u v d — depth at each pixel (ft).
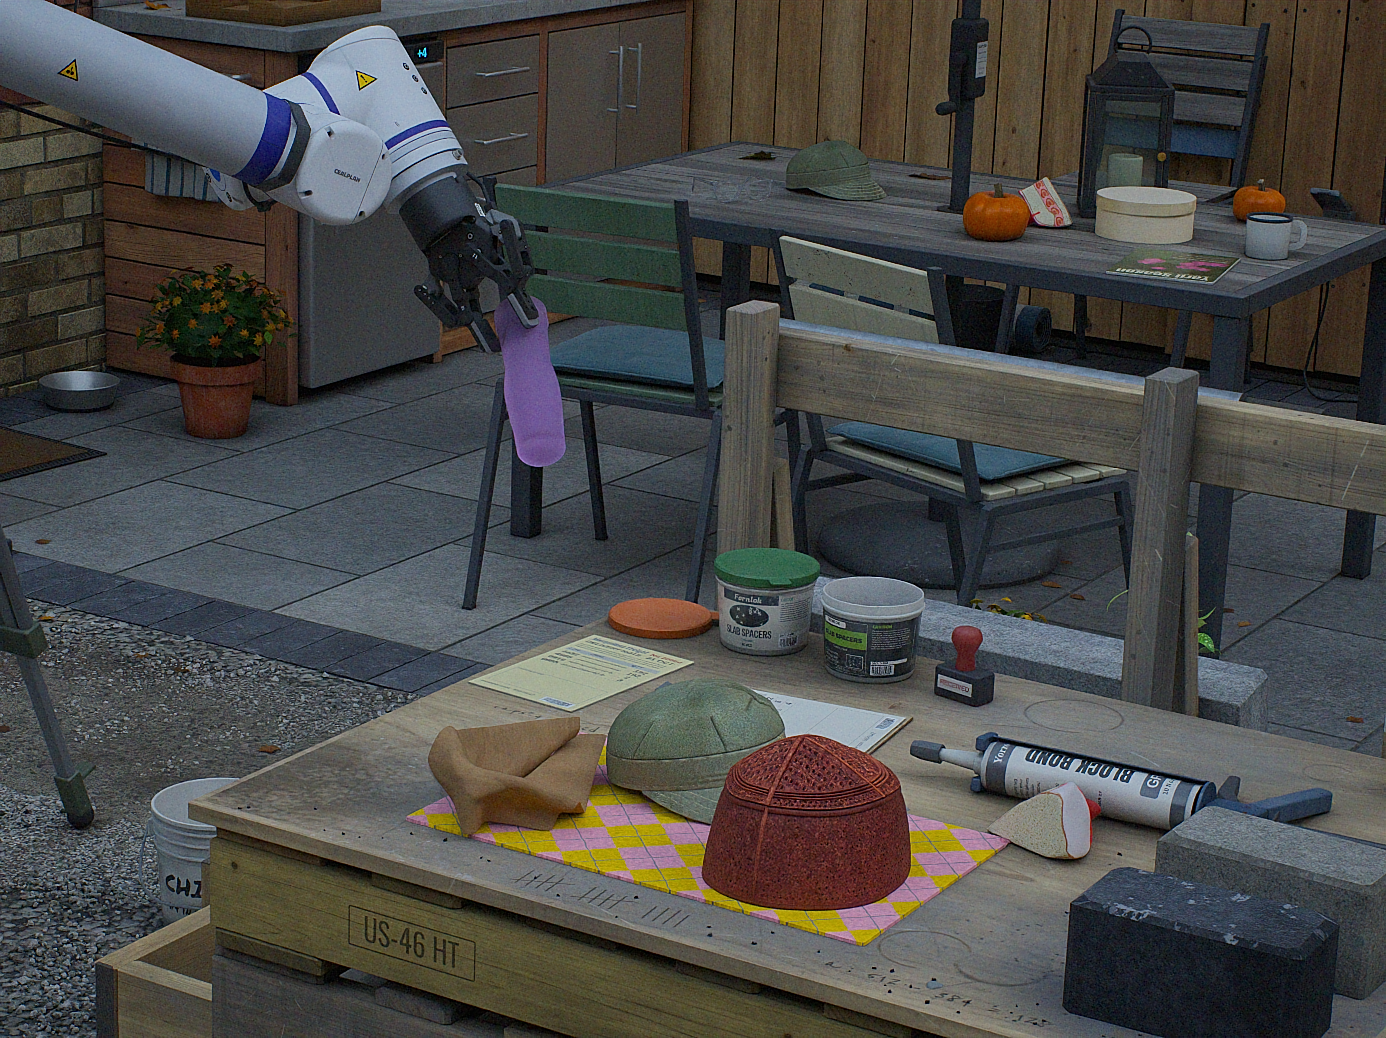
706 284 29.957
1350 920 8.403
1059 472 17.791
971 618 12.183
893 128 28.265
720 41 29.029
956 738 10.348
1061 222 20.049
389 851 9.212
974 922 8.859
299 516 21.664
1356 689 18.850
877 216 20.284
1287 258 19.375
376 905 9.264
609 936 8.782
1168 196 19.887
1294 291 18.873
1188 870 8.660
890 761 10.112
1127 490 17.883
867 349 11.497
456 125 25.971
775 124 28.911
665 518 21.956
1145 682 10.950
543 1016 9.013
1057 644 11.882
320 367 24.752
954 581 20.503
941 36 27.802
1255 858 8.548
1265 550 21.721
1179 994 8.111
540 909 8.894
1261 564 21.381
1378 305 20.612
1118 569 21.138
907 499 22.678
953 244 19.428
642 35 28.223
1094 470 17.889
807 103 28.685
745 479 11.659
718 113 29.212
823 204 20.645
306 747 17.197
